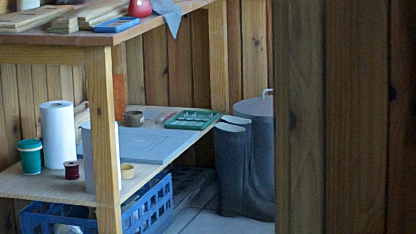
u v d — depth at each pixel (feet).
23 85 11.834
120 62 14.115
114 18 10.301
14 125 11.653
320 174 5.459
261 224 12.125
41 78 12.294
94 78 9.822
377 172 5.396
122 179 10.907
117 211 10.181
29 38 9.863
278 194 5.599
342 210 5.510
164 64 14.224
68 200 10.266
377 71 5.259
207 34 13.920
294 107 5.403
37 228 12.075
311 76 5.332
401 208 5.403
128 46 14.325
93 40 9.651
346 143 5.408
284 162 5.541
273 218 12.153
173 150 11.800
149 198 11.429
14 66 11.591
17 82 11.699
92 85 9.848
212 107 13.860
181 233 11.876
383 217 5.448
